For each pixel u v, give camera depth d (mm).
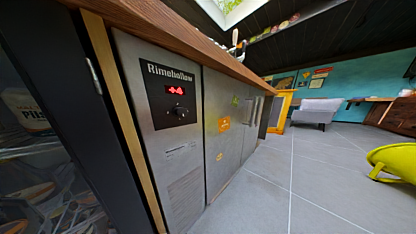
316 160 835
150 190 212
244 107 502
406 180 506
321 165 767
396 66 1896
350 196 508
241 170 712
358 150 1012
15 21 81
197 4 1117
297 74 2902
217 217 416
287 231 369
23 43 85
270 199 494
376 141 1253
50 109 101
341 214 426
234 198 500
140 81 157
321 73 2581
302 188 558
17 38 83
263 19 1318
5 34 79
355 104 2322
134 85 153
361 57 2118
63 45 99
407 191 536
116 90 138
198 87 251
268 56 2336
